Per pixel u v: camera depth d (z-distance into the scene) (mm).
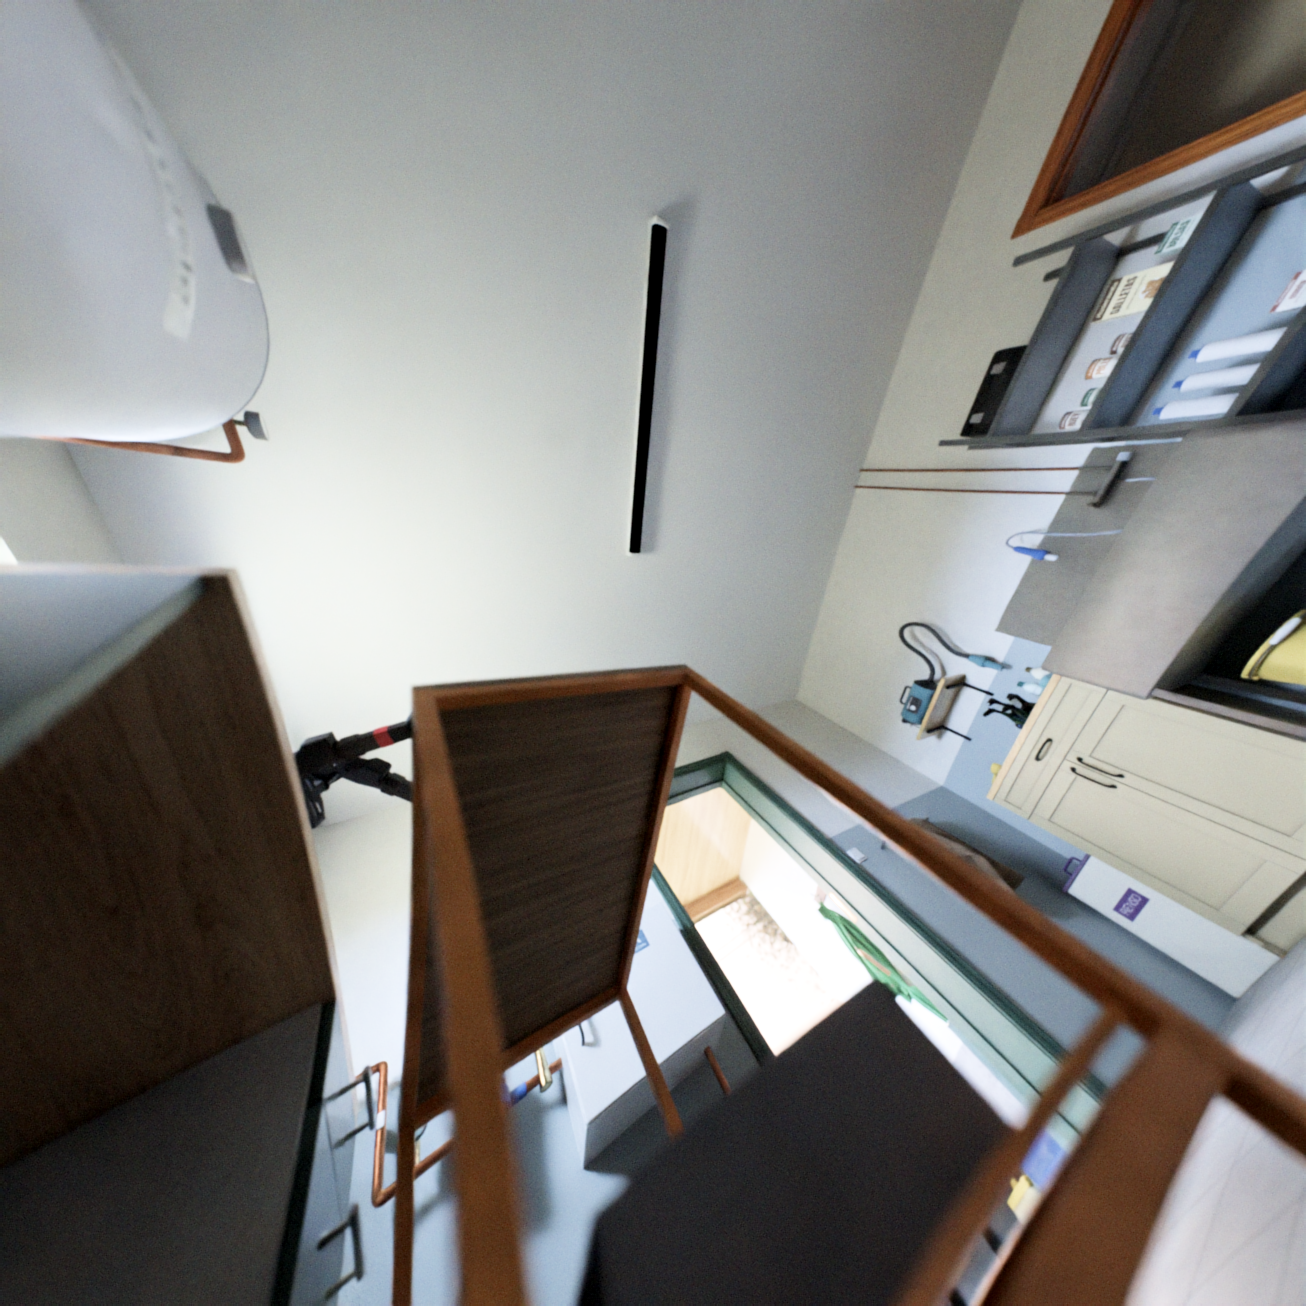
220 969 721
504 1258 188
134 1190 667
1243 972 2108
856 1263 289
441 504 2098
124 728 552
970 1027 2035
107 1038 686
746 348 2596
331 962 814
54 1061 667
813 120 2347
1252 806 1959
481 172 1794
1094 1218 237
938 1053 392
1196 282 2129
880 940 2329
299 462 1819
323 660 2116
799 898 4477
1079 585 2560
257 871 686
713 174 2195
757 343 2620
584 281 2069
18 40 321
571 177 1930
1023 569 2747
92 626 381
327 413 1805
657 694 781
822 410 3061
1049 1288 215
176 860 632
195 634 545
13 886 570
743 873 5213
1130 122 3384
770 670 3942
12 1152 691
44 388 440
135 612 413
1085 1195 243
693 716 3646
